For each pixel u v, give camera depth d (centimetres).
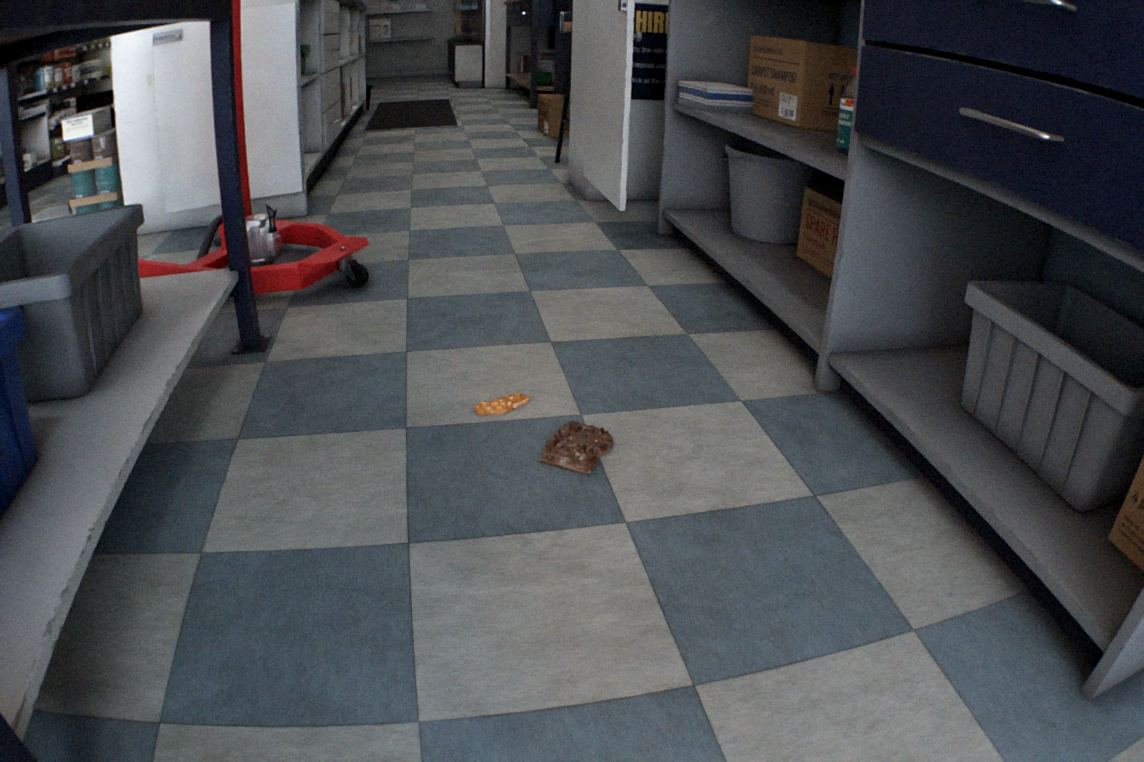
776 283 166.1
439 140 387.0
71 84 375.3
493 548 94.7
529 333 156.3
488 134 405.8
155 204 227.6
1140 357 95.7
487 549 94.5
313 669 73.6
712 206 226.1
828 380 135.8
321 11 270.5
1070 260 127.7
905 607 84.0
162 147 206.1
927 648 77.3
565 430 120.7
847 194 119.5
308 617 80.8
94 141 215.6
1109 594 71.1
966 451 102.3
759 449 117.9
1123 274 112.8
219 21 114.6
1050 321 114.3
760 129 162.7
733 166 193.5
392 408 126.4
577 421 124.6
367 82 816.5
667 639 80.8
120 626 74.4
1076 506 86.9
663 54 243.2
